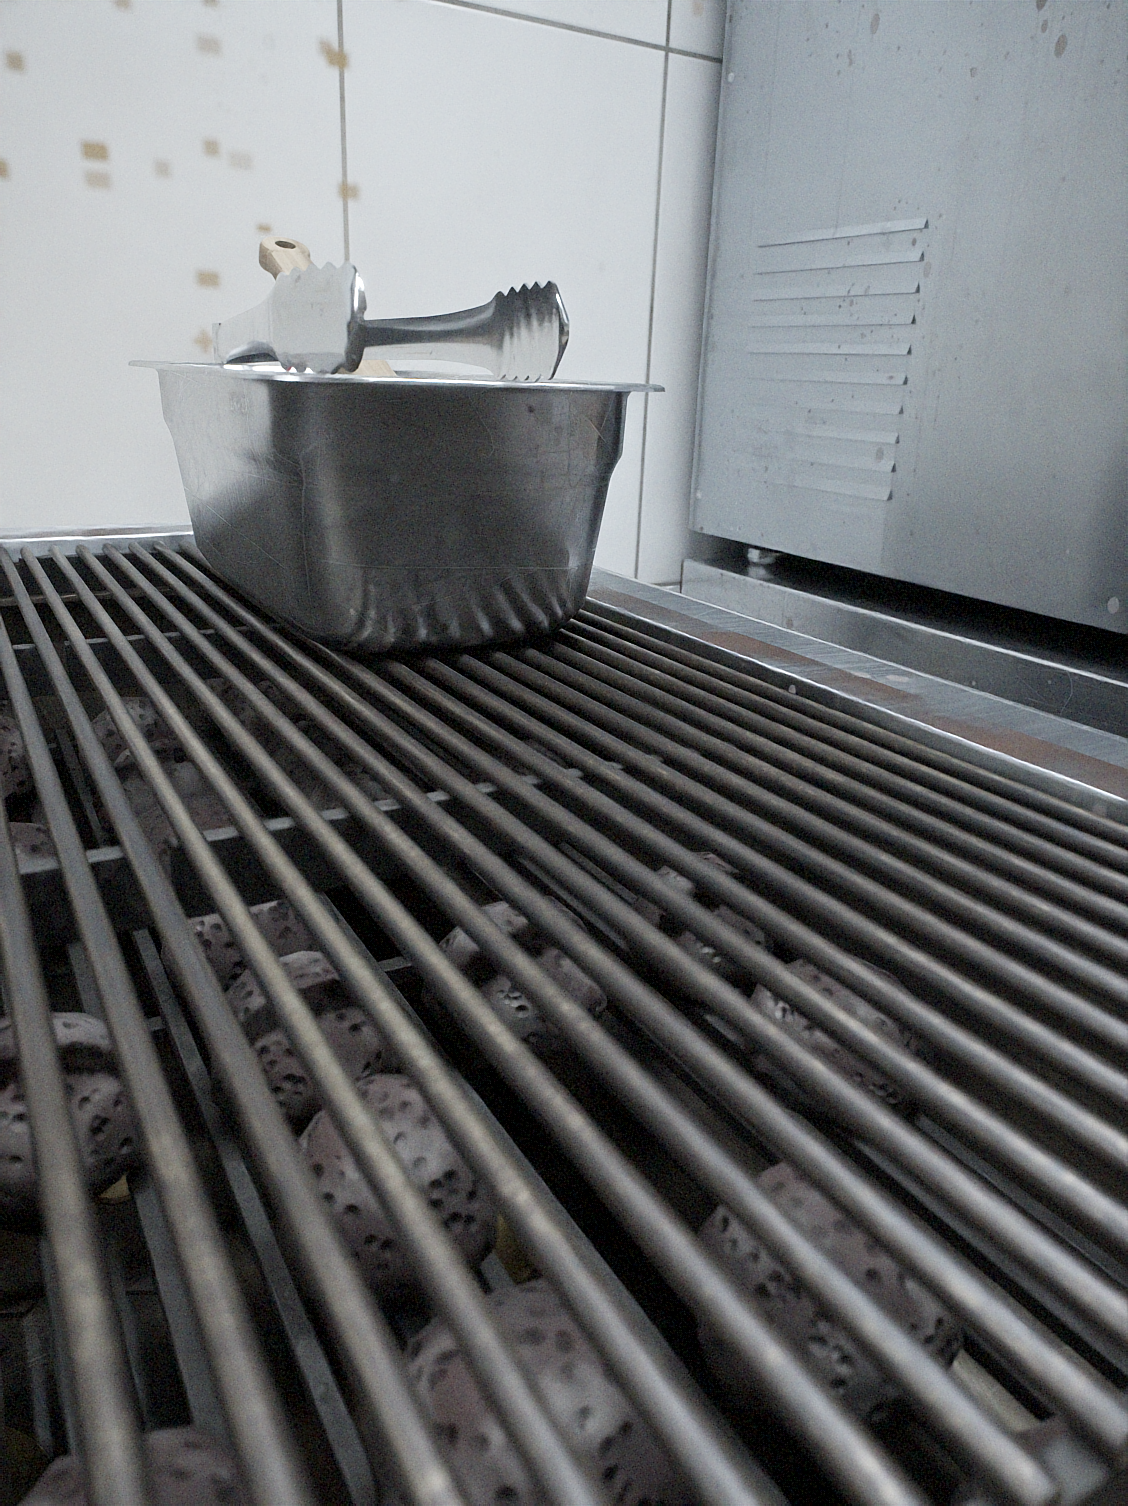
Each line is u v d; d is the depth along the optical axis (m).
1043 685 0.609
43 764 0.283
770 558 0.857
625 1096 0.167
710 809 0.280
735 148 0.783
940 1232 0.290
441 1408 0.188
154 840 0.409
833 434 0.734
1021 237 0.594
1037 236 0.586
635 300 0.838
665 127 0.806
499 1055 0.174
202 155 0.658
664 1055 0.356
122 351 0.669
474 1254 0.243
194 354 0.690
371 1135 0.153
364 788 0.447
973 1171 0.308
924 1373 0.120
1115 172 0.544
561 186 0.779
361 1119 0.156
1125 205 0.542
